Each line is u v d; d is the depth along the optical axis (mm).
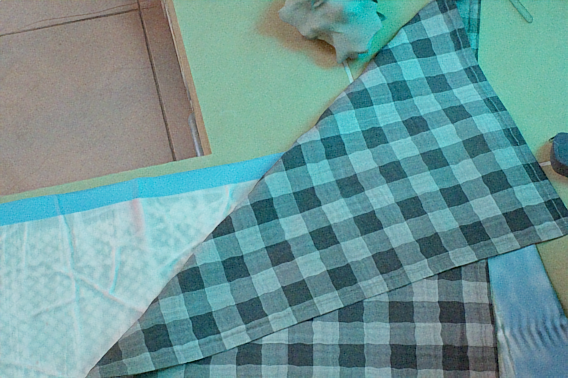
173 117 2019
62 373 758
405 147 860
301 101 899
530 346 761
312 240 814
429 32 923
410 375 749
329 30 909
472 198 833
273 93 905
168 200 842
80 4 2194
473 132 866
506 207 828
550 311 776
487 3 958
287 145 873
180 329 765
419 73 903
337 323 775
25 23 2168
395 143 863
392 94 887
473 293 785
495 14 950
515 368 753
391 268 798
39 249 819
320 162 847
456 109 882
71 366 762
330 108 875
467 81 904
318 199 834
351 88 888
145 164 1958
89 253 815
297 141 853
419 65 907
